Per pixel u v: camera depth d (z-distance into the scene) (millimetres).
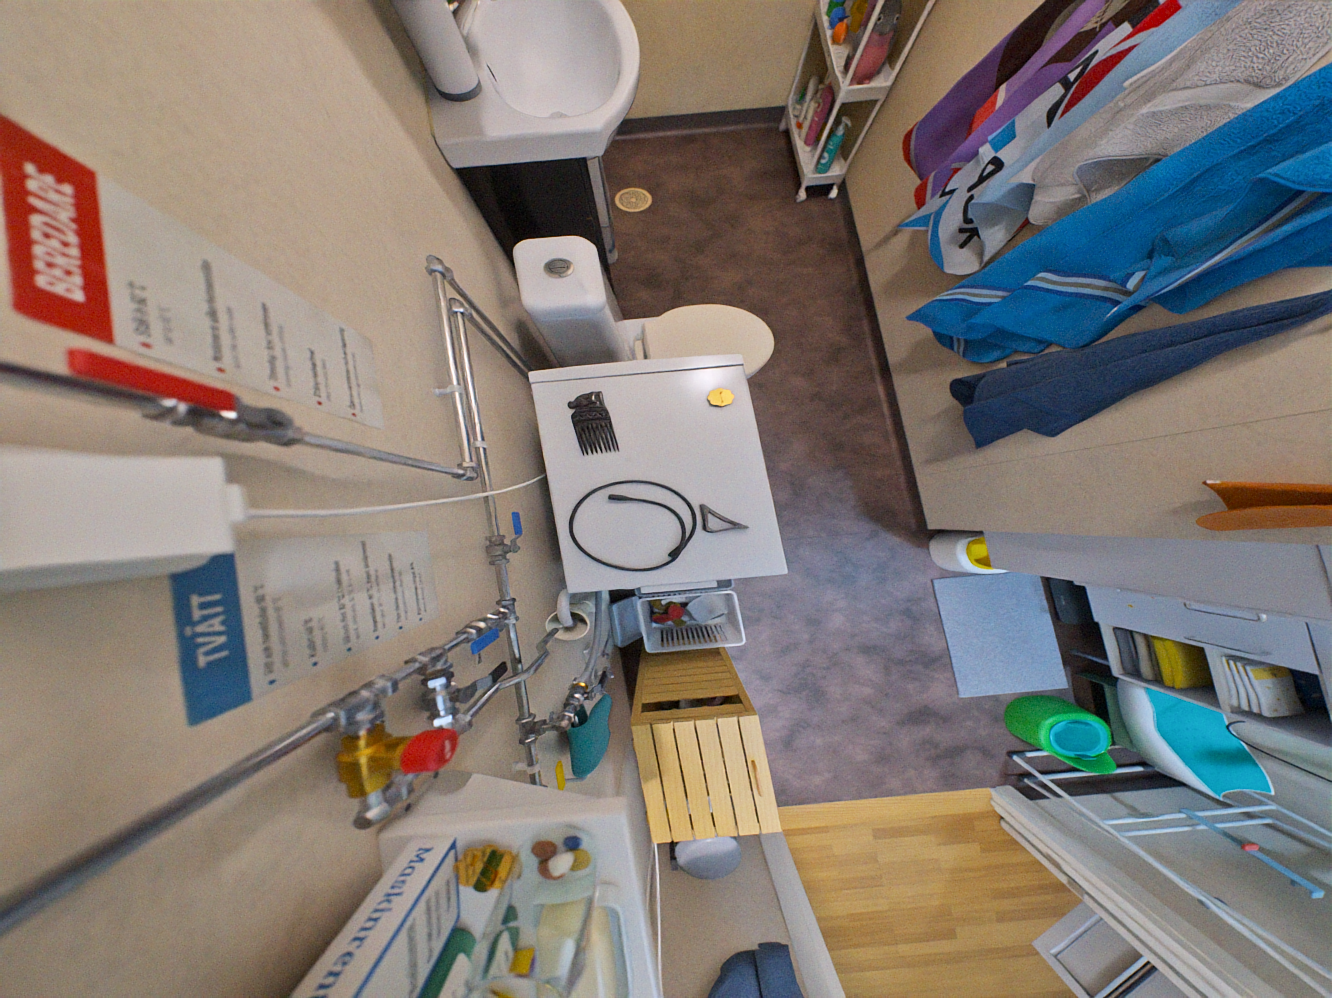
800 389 1505
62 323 169
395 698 315
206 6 267
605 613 1267
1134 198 639
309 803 233
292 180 313
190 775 182
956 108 872
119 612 169
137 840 141
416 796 314
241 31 292
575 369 635
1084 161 679
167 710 179
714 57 1324
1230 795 1259
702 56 1318
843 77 1176
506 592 492
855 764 1416
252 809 204
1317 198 488
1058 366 809
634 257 1544
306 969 214
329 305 326
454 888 263
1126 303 673
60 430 163
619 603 1378
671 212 1558
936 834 1401
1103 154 661
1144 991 1169
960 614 1441
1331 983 807
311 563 264
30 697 143
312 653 252
